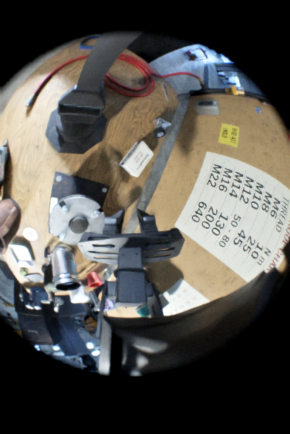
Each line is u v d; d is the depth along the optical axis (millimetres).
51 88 93
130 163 354
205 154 257
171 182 359
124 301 56
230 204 186
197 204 270
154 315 52
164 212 363
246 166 141
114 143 332
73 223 257
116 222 152
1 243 101
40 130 166
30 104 81
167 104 345
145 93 257
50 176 256
